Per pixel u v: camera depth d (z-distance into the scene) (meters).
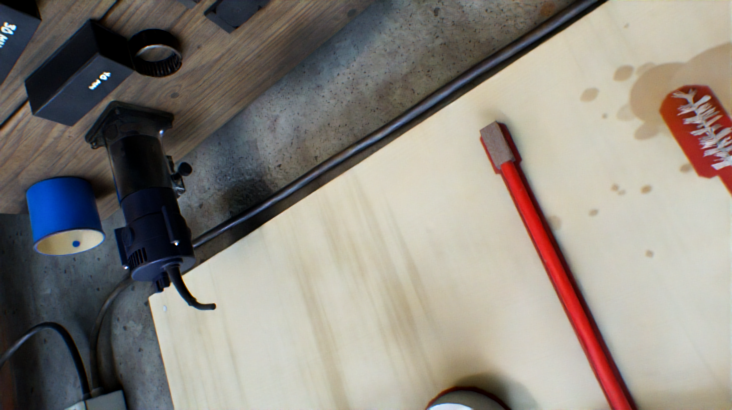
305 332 0.574
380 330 0.523
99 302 0.813
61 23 0.435
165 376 0.721
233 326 0.632
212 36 0.517
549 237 0.442
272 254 0.606
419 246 0.506
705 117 0.377
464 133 0.488
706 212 0.386
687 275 0.389
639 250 0.406
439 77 0.526
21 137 0.550
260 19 0.521
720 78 0.388
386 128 0.530
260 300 0.612
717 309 0.380
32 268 0.922
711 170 0.386
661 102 0.405
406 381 0.505
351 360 0.540
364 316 0.534
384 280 0.524
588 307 0.423
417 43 0.542
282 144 0.633
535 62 0.457
